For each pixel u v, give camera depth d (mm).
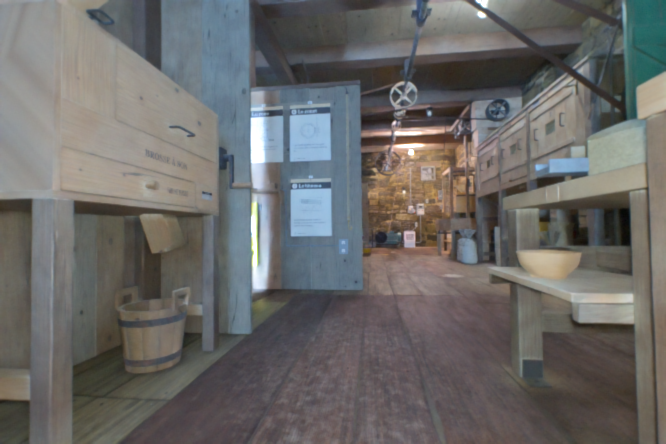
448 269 4472
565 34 4237
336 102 3027
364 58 4543
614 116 2542
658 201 485
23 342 1128
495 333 1677
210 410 983
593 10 2445
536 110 3535
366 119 7708
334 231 2999
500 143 4529
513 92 5970
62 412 751
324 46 4615
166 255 1765
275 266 3057
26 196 744
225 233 1729
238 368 1289
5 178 752
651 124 495
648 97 496
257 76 5527
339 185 3004
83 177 815
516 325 1190
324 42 4559
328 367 1286
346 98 2973
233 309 1713
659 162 483
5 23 762
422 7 3138
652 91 489
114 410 990
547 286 770
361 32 4343
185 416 953
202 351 1473
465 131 6528
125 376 1223
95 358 1407
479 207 5531
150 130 1066
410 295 2720
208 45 1767
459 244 5468
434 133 8887
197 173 1351
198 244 1745
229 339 1635
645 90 501
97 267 1436
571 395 1043
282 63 4282
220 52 1758
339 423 908
